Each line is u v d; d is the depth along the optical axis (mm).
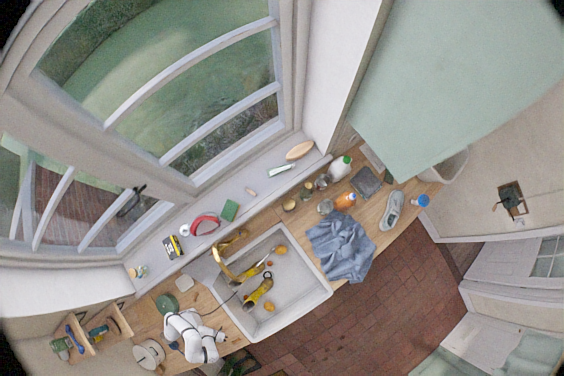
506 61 125
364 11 266
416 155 474
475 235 1267
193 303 1006
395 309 1789
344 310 1807
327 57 469
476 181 1054
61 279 371
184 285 1025
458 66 219
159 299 940
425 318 1741
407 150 496
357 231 1087
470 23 138
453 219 1487
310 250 1083
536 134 436
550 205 441
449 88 268
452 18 160
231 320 993
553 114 265
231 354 1677
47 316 206
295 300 1247
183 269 1024
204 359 634
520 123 521
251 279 1279
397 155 550
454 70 232
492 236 1047
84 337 339
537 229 573
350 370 1626
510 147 660
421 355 1612
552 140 331
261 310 1231
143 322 949
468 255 1886
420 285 1838
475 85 211
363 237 1091
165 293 1012
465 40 170
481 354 931
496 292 1144
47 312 204
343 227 1074
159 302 935
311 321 1785
